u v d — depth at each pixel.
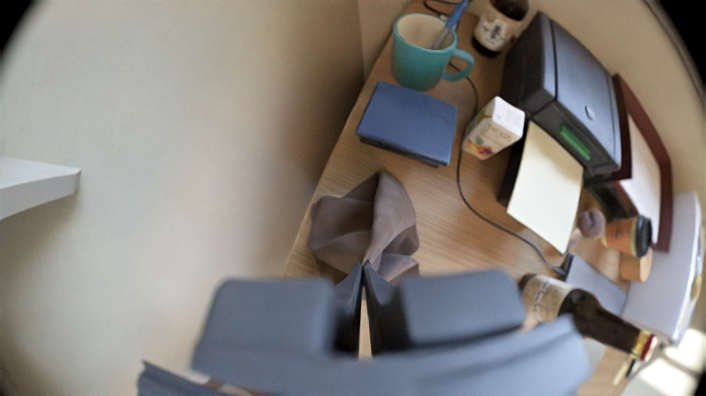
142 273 0.196
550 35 0.119
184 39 0.123
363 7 0.375
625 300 0.191
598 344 0.205
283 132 0.413
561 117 0.142
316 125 0.548
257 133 0.334
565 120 0.140
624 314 0.190
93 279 0.120
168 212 0.218
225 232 0.365
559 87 0.125
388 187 0.225
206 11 0.120
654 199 0.129
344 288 0.087
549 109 0.147
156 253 0.215
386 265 0.213
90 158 0.092
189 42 0.131
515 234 0.258
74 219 0.090
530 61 0.153
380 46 0.515
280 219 0.598
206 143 0.237
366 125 0.216
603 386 0.203
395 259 0.228
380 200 0.199
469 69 0.203
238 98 0.250
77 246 0.097
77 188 0.086
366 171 0.287
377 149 0.284
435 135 0.211
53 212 0.064
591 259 0.235
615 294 0.201
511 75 0.210
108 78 0.075
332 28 0.351
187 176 0.229
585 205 0.237
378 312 0.063
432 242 0.278
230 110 0.249
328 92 0.512
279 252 0.698
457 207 0.273
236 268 0.454
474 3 0.235
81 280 0.103
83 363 0.090
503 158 0.261
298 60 0.324
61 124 0.051
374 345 0.077
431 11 0.264
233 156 0.304
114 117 0.101
